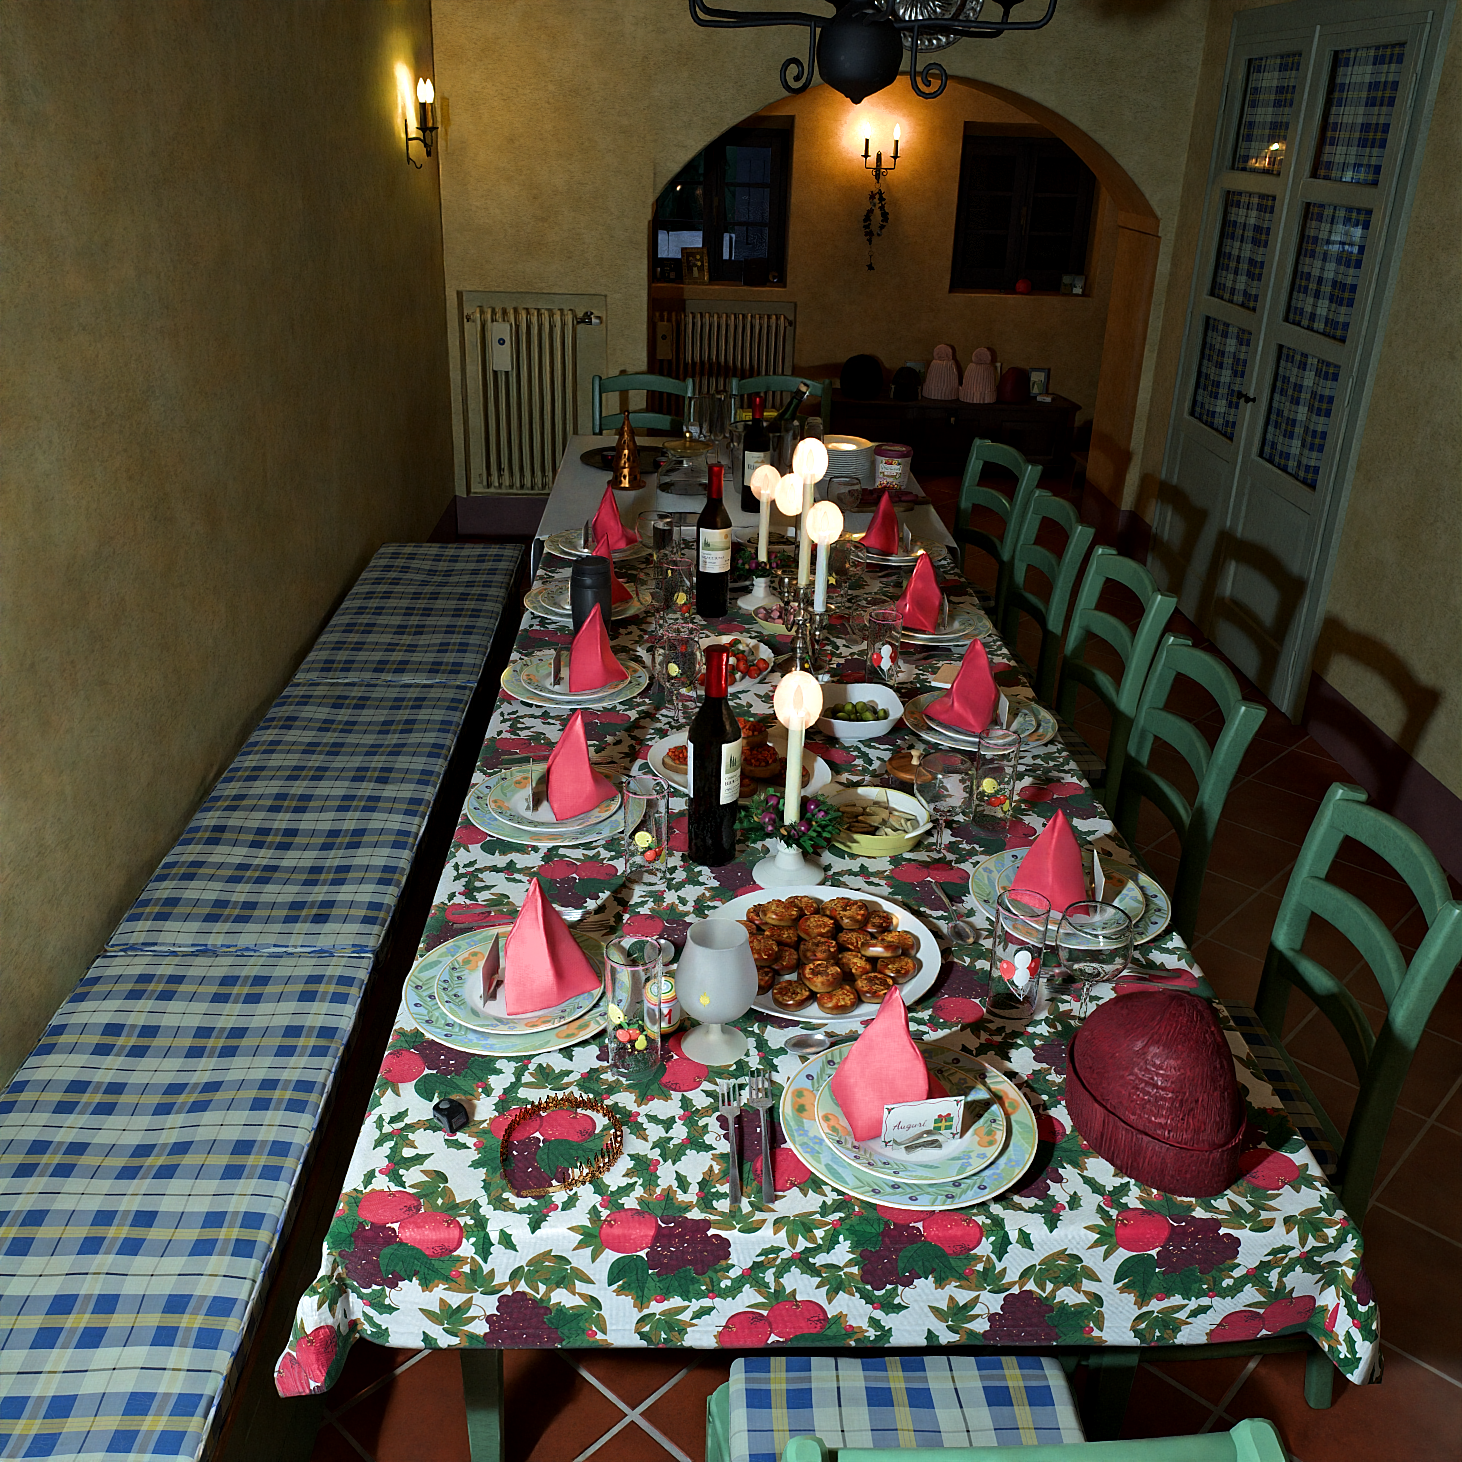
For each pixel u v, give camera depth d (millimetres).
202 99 2782
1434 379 3706
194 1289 1572
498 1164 1404
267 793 2689
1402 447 3864
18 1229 1641
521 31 5282
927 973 1720
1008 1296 1377
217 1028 2025
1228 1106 1387
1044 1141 1463
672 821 2095
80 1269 1592
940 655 2783
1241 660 4867
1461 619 3562
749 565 2956
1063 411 7294
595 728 2400
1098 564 3133
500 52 5308
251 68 3095
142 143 2476
